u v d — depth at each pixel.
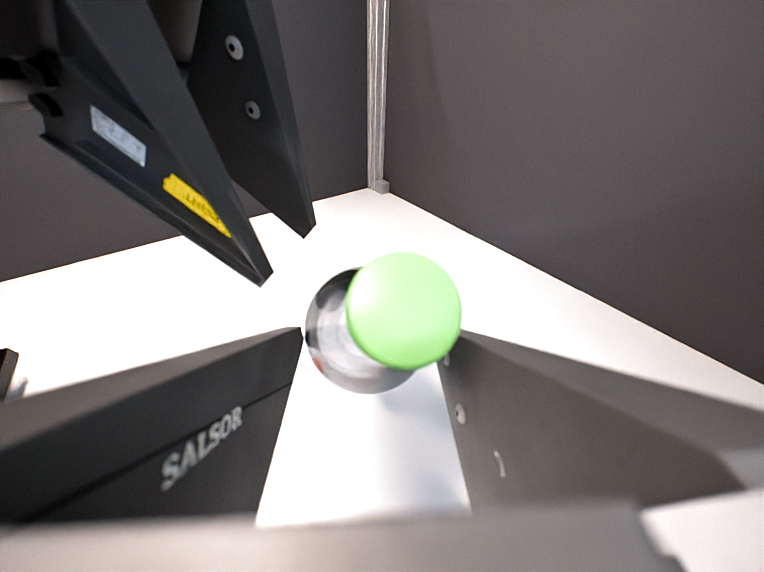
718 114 0.298
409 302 0.054
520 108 0.450
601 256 0.450
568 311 0.457
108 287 0.444
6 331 0.367
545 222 0.499
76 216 0.455
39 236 0.440
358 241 0.599
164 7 0.075
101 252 0.505
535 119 0.439
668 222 0.368
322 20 0.525
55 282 0.446
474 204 0.606
